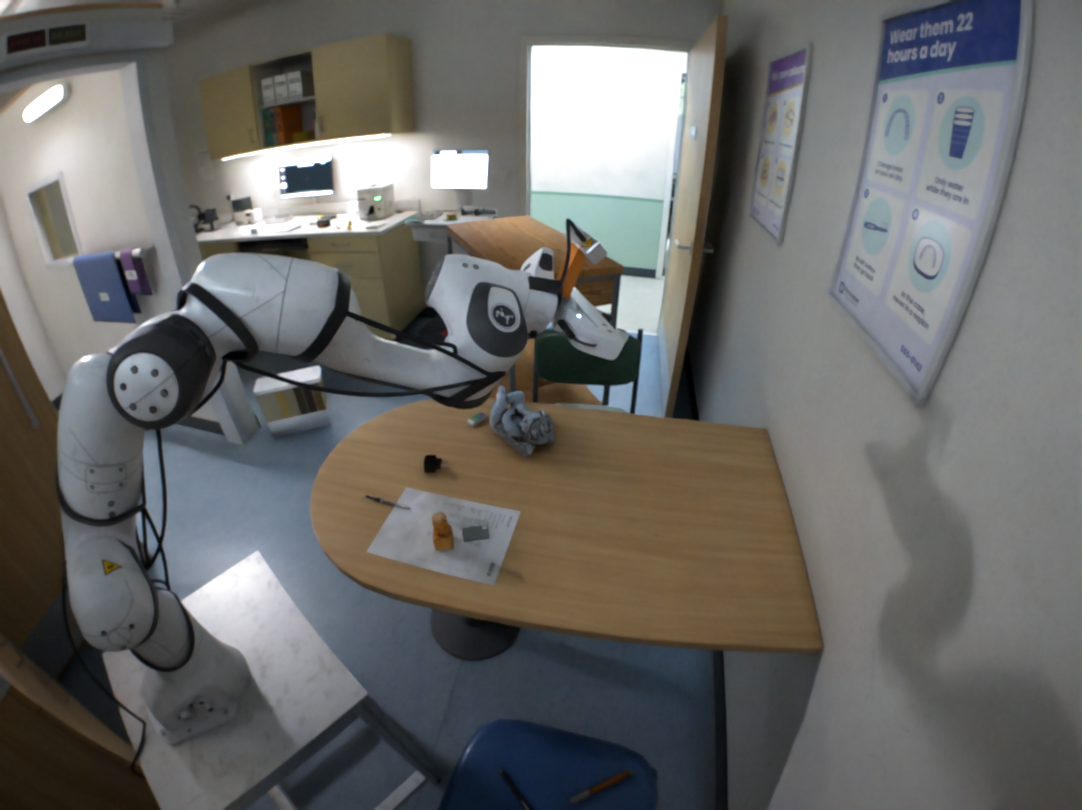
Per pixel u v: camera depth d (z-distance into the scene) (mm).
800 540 957
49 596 1036
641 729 1221
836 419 866
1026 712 255
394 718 1219
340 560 896
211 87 2448
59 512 1130
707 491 1101
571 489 1106
